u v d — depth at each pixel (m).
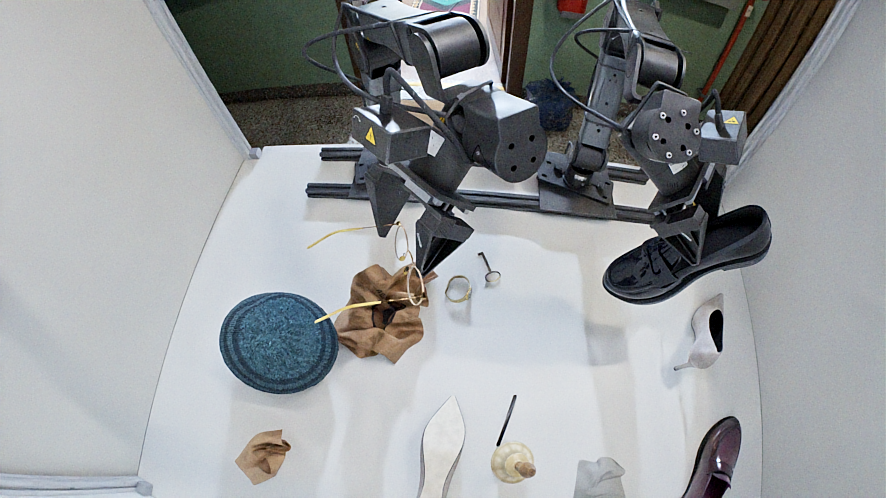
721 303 0.613
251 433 0.640
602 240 0.758
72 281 0.477
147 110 0.605
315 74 2.158
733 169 0.683
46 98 0.365
